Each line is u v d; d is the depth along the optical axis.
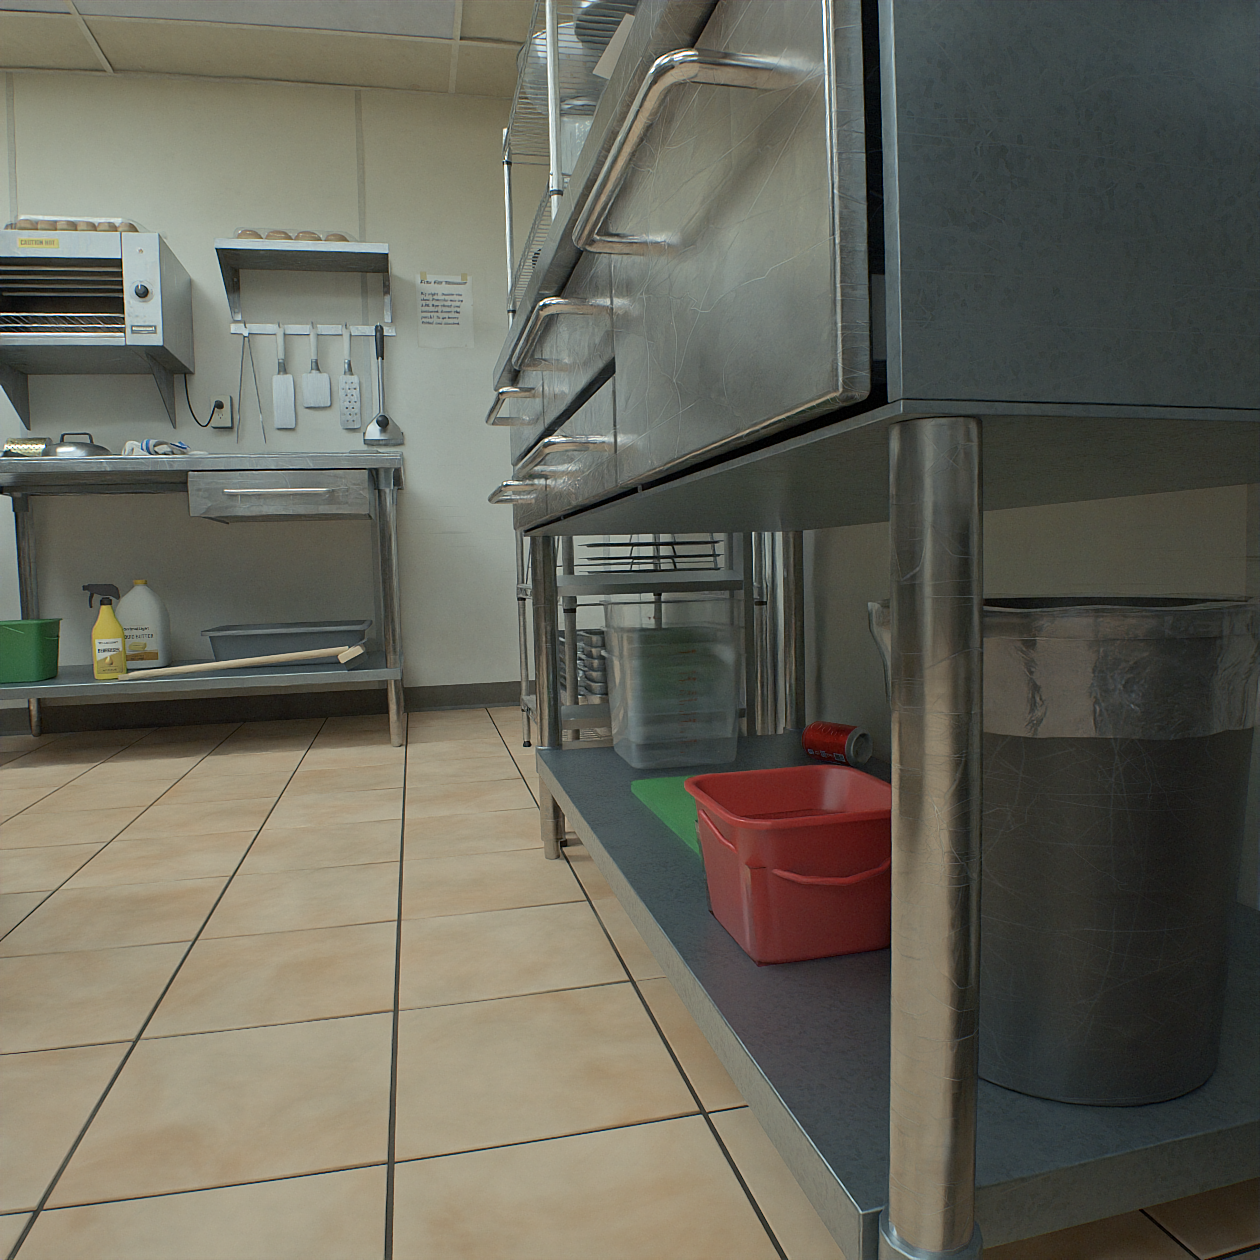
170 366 3.152
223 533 3.361
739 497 0.837
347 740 2.985
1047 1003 0.535
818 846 0.733
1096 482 0.759
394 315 3.446
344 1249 0.713
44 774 2.557
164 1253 0.708
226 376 3.326
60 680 2.731
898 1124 0.423
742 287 0.492
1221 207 0.407
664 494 0.778
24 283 3.000
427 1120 0.890
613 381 0.814
